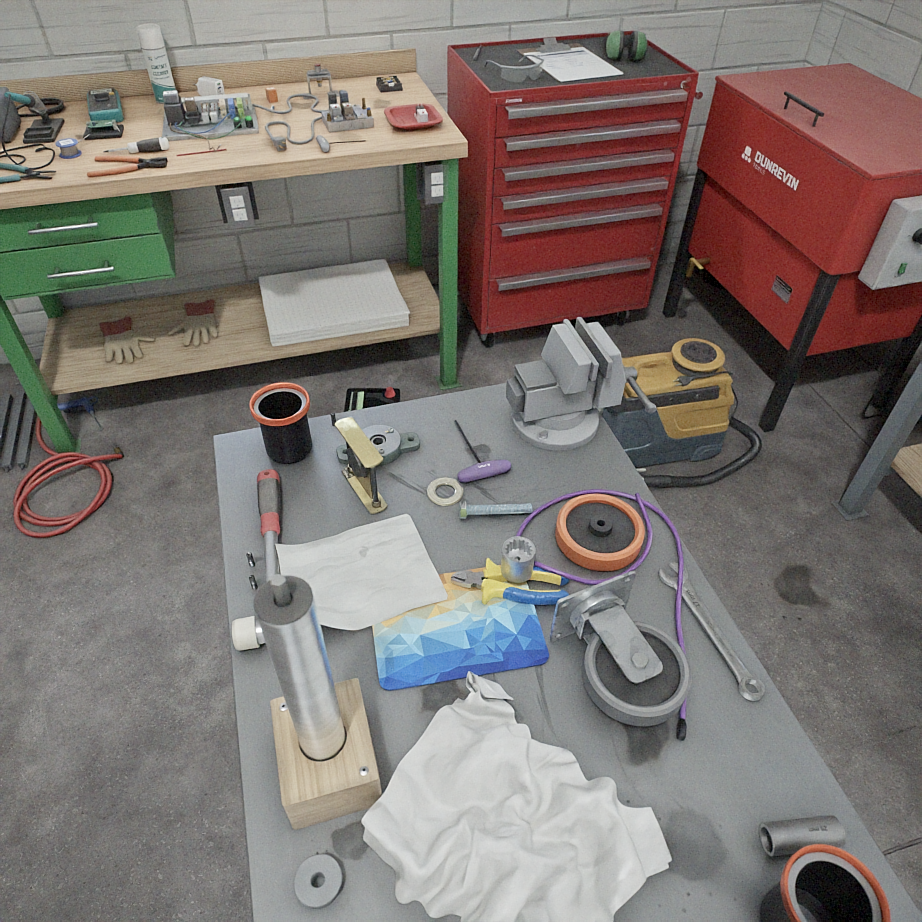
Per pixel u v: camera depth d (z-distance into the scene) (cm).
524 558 98.7
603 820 76.1
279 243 273.5
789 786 82.5
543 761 81.1
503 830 73.8
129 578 207.9
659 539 107.4
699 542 219.2
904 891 75.2
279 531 105.8
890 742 176.6
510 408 127.6
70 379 235.8
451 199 218.7
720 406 226.7
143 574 208.9
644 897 74.6
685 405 223.2
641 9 252.1
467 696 89.8
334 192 266.0
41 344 274.3
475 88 222.8
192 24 218.6
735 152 237.7
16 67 213.5
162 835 160.1
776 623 199.7
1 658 189.8
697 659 93.7
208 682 185.7
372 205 273.5
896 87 233.6
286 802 74.0
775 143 219.2
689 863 76.8
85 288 206.8
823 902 73.1
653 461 238.8
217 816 163.0
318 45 231.7
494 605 98.7
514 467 117.5
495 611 98.0
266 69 230.5
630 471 117.1
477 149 232.4
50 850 157.8
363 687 90.5
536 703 89.2
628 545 103.4
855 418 259.4
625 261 266.0
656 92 224.7
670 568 103.7
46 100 217.7
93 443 246.4
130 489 231.8
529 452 119.9
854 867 67.9
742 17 264.0
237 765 171.0
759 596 205.8
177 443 246.8
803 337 225.3
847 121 212.9
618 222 254.3
